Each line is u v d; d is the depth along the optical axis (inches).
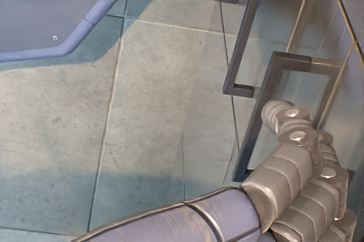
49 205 62.66
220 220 8.01
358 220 14.88
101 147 58.60
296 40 26.18
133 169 60.18
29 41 40.55
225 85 31.48
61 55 41.41
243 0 36.78
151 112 56.40
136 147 58.65
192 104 49.01
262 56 31.01
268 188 8.52
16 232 64.73
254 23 33.48
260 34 31.97
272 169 8.84
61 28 40.06
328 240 10.13
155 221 7.88
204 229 7.92
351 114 19.81
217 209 8.08
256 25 33.01
